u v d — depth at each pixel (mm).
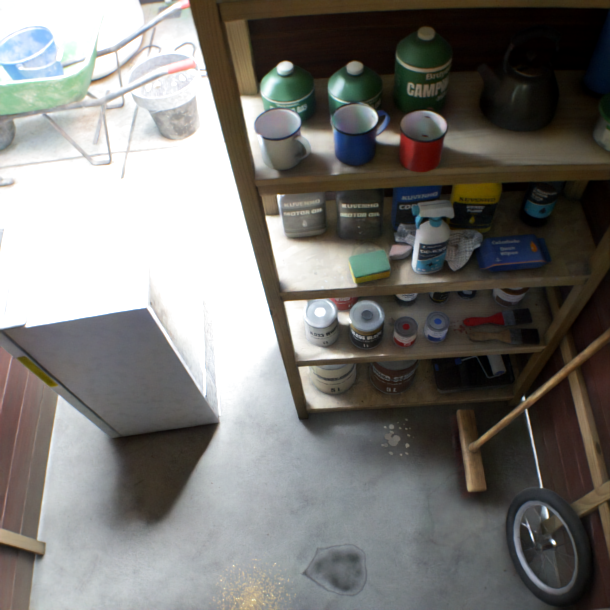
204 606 1887
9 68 2328
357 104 989
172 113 2664
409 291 1403
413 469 2074
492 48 1143
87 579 1930
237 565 1943
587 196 1480
